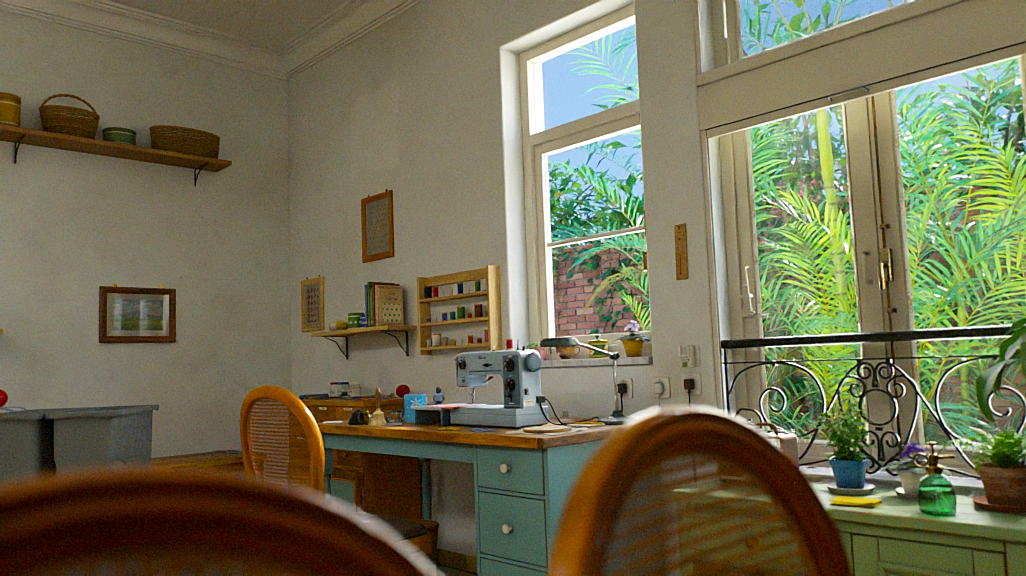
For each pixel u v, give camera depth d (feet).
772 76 8.989
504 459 8.809
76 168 14.318
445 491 13.032
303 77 16.993
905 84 7.949
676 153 9.936
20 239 13.596
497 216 12.331
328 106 16.189
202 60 16.161
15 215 13.575
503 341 12.136
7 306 13.373
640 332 10.861
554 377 11.332
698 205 9.676
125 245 14.792
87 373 14.145
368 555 1.411
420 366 13.639
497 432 9.054
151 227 15.153
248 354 16.293
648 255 10.198
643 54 10.366
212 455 14.612
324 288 16.061
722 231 9.844
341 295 15.580
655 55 10.224
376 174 14.826
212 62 16.307
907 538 6.586
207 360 15.684
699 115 9.678
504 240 12.196
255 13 15.200
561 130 11.977
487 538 8.969
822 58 8.567
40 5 14.015
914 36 7.883
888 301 8.378
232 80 16.581
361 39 15.363
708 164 9.643
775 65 8.966
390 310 13.586
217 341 15.860
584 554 1.706
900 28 7.983
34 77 13.970
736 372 9.694
